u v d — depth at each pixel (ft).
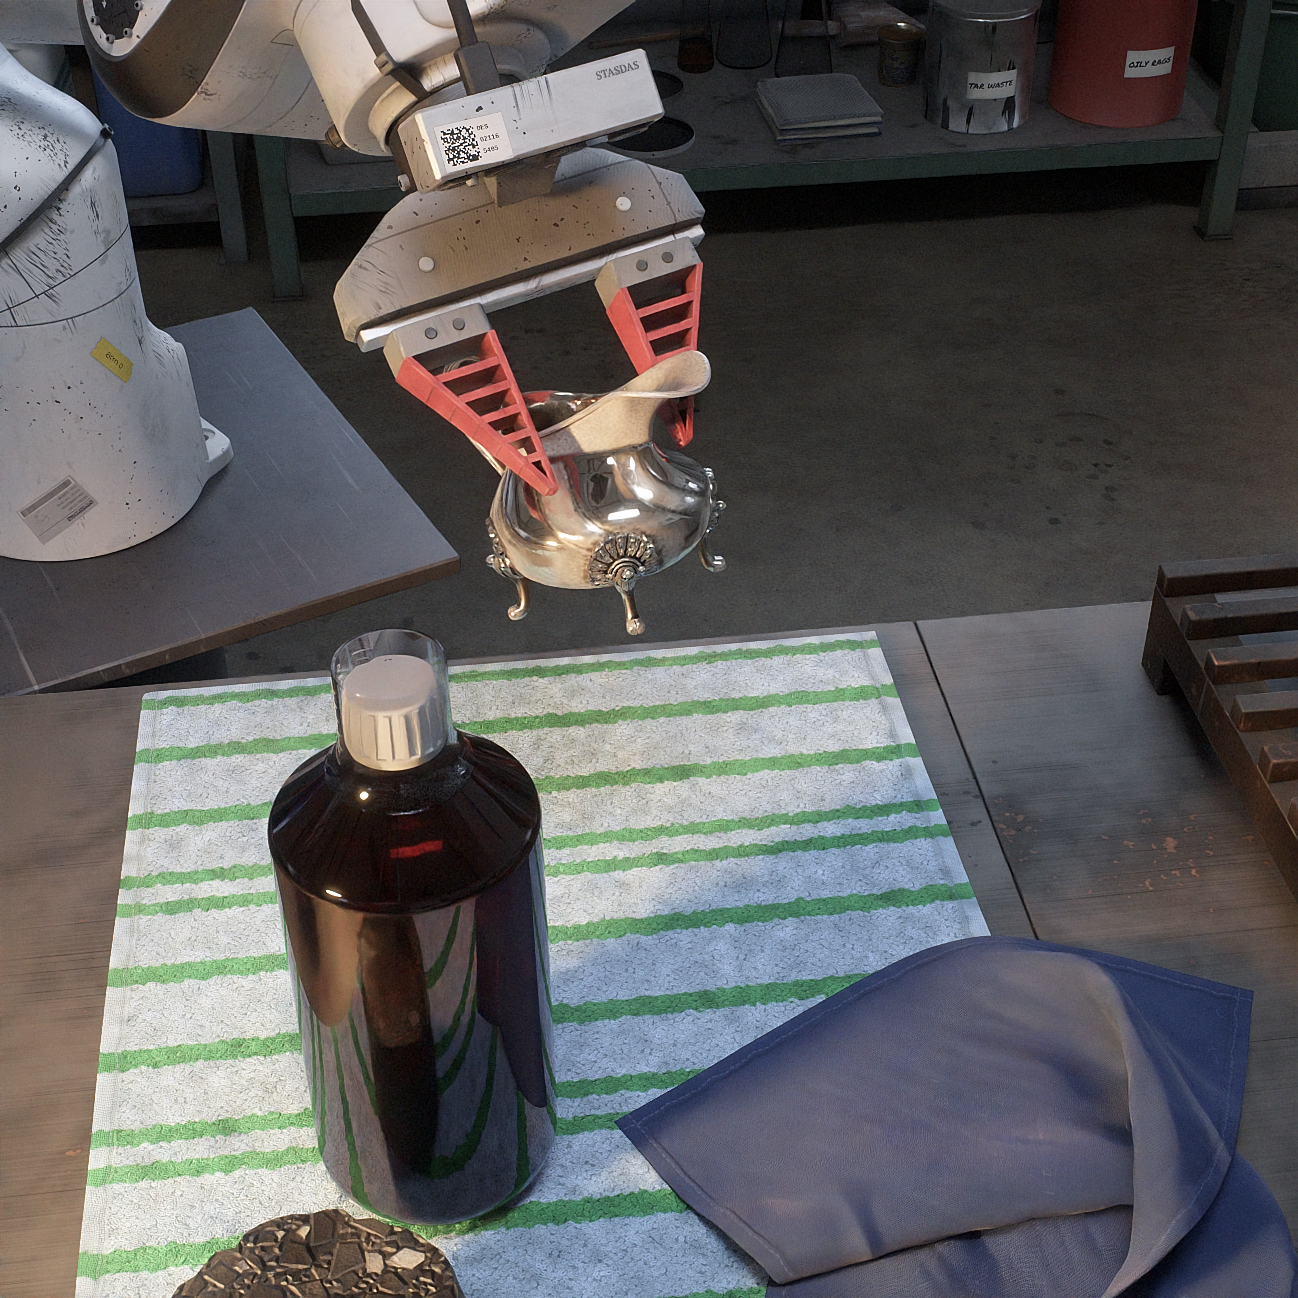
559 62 10.650
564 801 2.986
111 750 3.103
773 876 2.856
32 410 3.639
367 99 2.501
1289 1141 2.502
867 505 8.342
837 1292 2.315
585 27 2.581
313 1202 2.426
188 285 9.904
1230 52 9.702
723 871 2.865
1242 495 8.381
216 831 2.940
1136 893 2.844
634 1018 2.649
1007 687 3.208
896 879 2.850
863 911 2.801
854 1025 2.634
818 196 10.638
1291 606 3.042
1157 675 3.179
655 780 3.018
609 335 9.482
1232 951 2.755
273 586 3.715
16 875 2.888
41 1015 2.679
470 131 2.301
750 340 9.435
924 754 3.082
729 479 8.504
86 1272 2.350
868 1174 2.401
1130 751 3.084
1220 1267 2.327
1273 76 10.647
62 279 3.519
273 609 3.660
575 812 2.967
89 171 3.480
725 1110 2.526
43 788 3.035
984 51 9.646
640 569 2.490
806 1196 2.380
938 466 8.572
